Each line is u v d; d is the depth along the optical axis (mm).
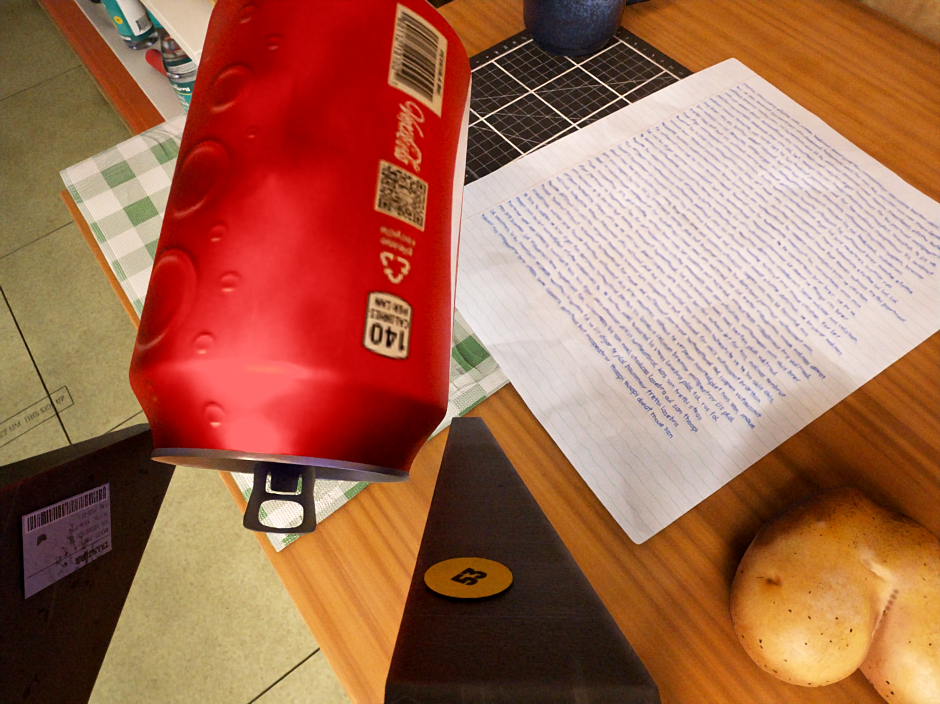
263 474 128
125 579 122
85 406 1253
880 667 255
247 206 109
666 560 308
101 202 428
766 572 267
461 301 382
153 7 532
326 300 106
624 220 413
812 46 503
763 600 261
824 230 403
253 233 108
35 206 1539
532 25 488
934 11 494
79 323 1356
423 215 123
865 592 257
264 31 121
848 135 451
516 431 345
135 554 125
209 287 106
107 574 116
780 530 277
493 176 438
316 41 119
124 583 121
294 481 128
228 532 1115
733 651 286
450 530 70
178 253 112
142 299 393
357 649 293
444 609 53
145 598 1063
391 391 110
